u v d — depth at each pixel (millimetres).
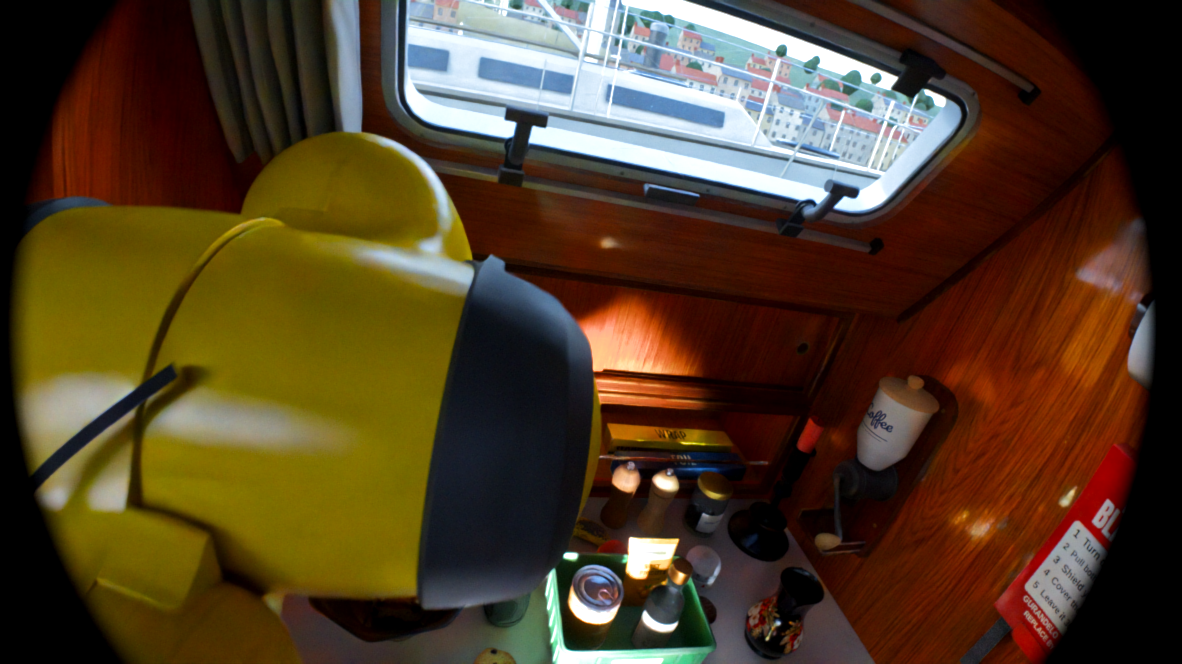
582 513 984
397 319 118
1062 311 577
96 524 89
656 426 1294
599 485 1001
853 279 748
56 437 90
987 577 625
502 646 704
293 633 643
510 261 672
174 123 384
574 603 694
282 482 101
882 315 837
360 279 123
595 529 913
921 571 733
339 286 119
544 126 442
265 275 114
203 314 104
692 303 891
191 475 97
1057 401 571
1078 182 556
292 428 102
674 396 943
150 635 77
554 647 689
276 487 101
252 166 514
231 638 89
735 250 679
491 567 117
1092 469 510
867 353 911
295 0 313
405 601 668
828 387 1001
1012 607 538
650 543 792
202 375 99
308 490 103
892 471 798
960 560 672
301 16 327
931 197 602
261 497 101
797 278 740
